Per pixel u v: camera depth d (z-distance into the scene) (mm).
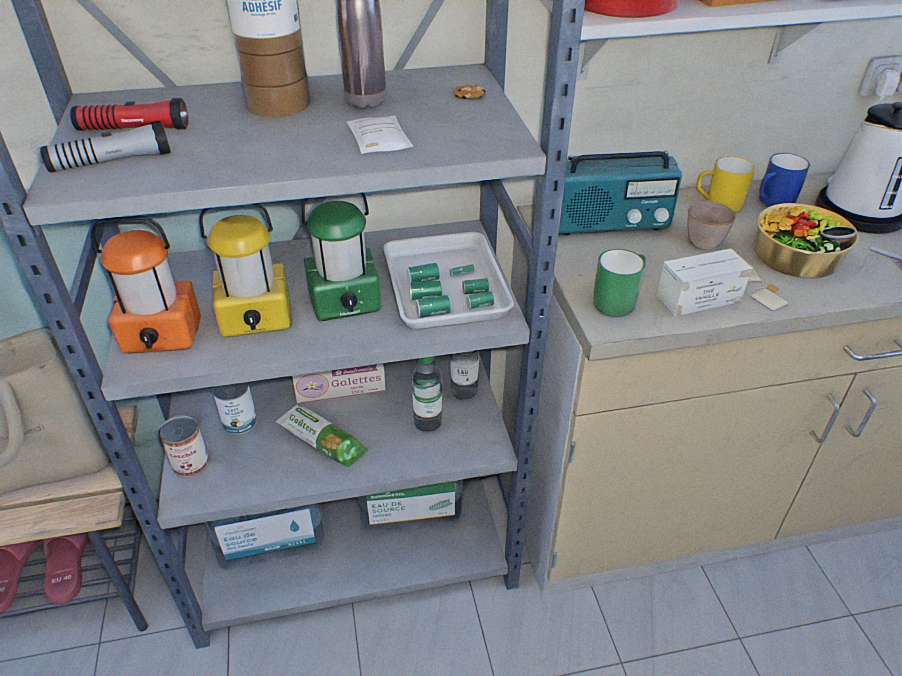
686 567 1934
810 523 1866
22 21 1169
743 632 1804
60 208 1006
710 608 1852
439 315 1358
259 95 1189
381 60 1197
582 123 1542
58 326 1152
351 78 1200
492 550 1862
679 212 1602
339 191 1074
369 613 1841
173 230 1507
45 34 1189
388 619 1829
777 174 1565
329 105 1248
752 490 1711
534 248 1237
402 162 1092
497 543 1877
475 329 1332
